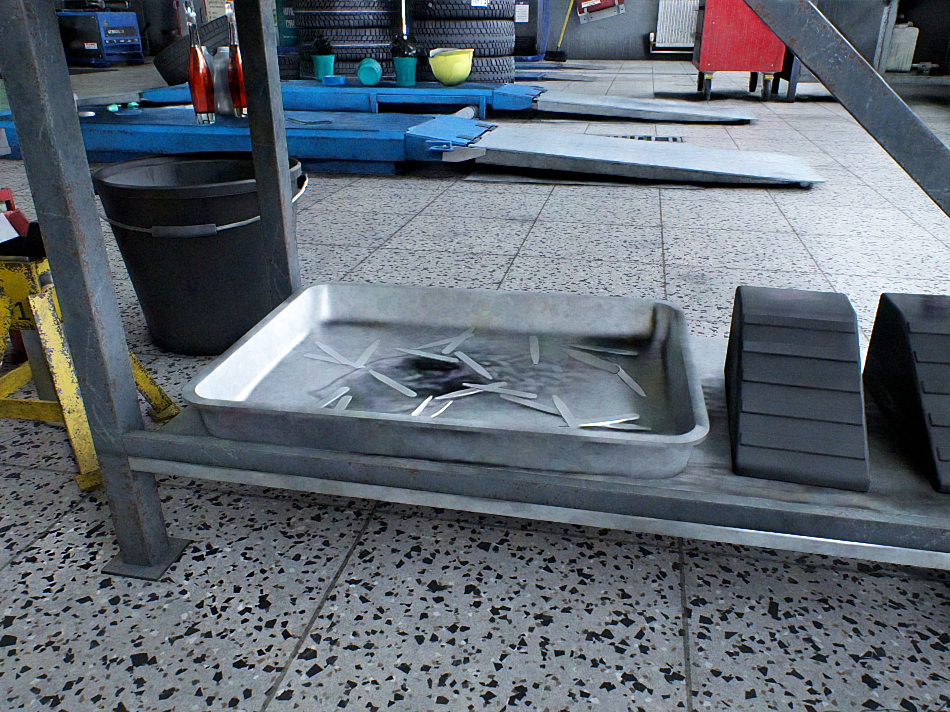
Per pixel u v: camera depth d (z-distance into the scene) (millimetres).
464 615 622
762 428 604
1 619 618
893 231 1729
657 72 6656
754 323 664
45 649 589
